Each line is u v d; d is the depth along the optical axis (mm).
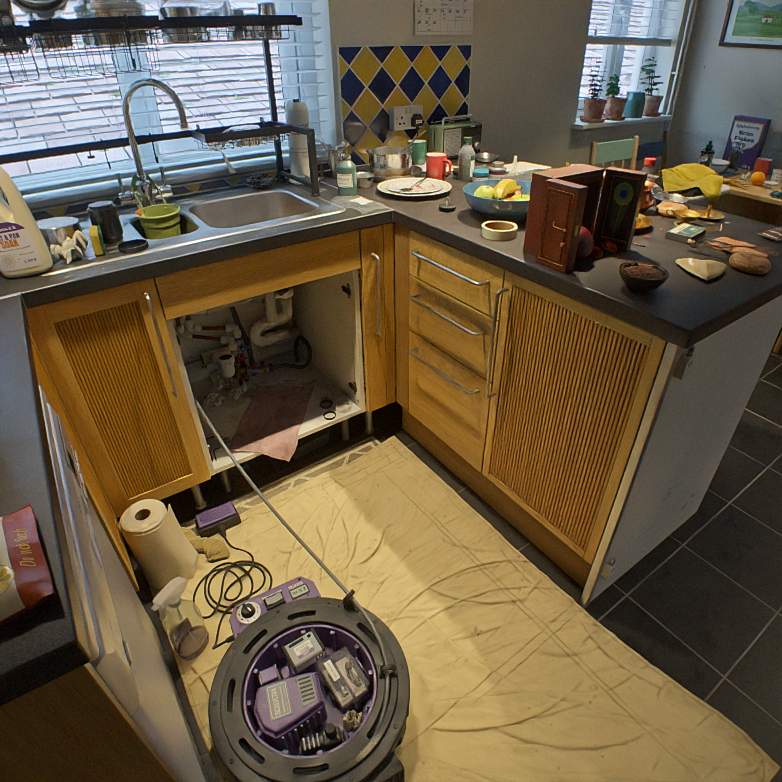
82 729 520
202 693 1249
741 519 1692
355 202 1571
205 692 1251
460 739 1161
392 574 1530
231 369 1904
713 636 1357
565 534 1405
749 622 1385
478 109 2298
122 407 1364
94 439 1354
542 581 1505
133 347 1307
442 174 1814
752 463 1915
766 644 1330
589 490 1273
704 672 1277
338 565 1563
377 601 1459
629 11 2710
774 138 2724
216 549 1584
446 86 2140
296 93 1957
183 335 1874
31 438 680
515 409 1408
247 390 2028
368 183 1773
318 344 2060
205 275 1326
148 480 1514
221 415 1896
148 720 682
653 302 1006
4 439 679
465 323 1461
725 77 2816
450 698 1239
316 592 1346
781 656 1300
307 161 1802
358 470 1905
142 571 1559
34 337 1156
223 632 1386
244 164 1846
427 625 1398
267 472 1917
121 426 1389
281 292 1740
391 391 1940
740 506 1740
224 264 1342
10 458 647
